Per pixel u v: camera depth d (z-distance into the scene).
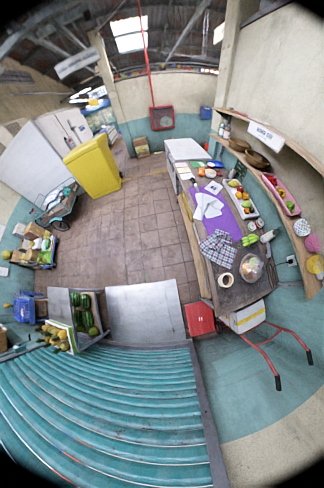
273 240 0.691
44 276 1.682
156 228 1.842
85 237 1.931
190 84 0.939
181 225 1.822
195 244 1.462
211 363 0.608
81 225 2.061
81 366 0.477
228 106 0.515
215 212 0.901
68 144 1.361
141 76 0.723
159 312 1.333
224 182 0.986
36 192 1.625
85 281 1.602
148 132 2.152
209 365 0.587
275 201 0.436
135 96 1.124
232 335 0.989
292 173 0.348
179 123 1.973
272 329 0.569
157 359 0.790
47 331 0.496
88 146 1.122
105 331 1.257
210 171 1.014
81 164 1.363
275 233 0.593
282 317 0.494
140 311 1.355
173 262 1.625
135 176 2.416
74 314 1.031
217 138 0.763
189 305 1.311
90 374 0.413
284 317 0.472
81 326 1.027
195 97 1.238
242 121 0.505
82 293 1.297
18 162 0.746
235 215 0.884
